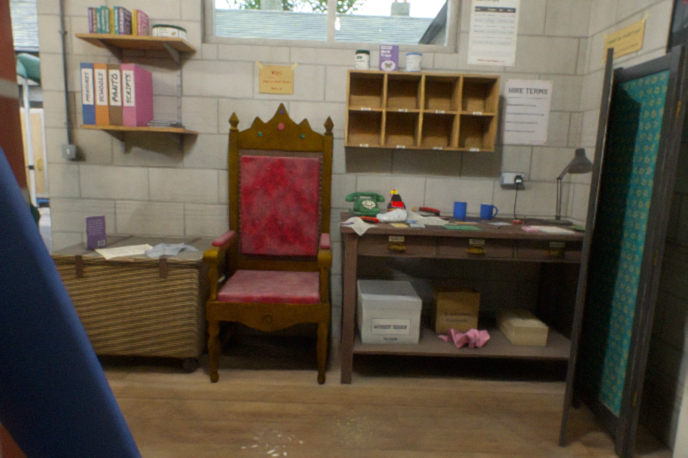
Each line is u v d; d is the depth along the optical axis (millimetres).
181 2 2697
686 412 788
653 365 2079
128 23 2638
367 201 2694
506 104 2799
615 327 1960
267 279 2590
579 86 2788
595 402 2079
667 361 1994
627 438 1870
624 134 1950
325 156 2717
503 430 2054
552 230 2342
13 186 87
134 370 2482
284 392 2311
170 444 1864
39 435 109
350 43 2799
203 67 2755
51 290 98
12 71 324
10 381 97
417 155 2848
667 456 1911
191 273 2292
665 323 2014
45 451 113
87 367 113
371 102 2786
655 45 2144
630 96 1919
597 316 2101
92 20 2576
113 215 2895
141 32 2595
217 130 2816
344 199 2889
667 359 1994
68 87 2768
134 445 145
